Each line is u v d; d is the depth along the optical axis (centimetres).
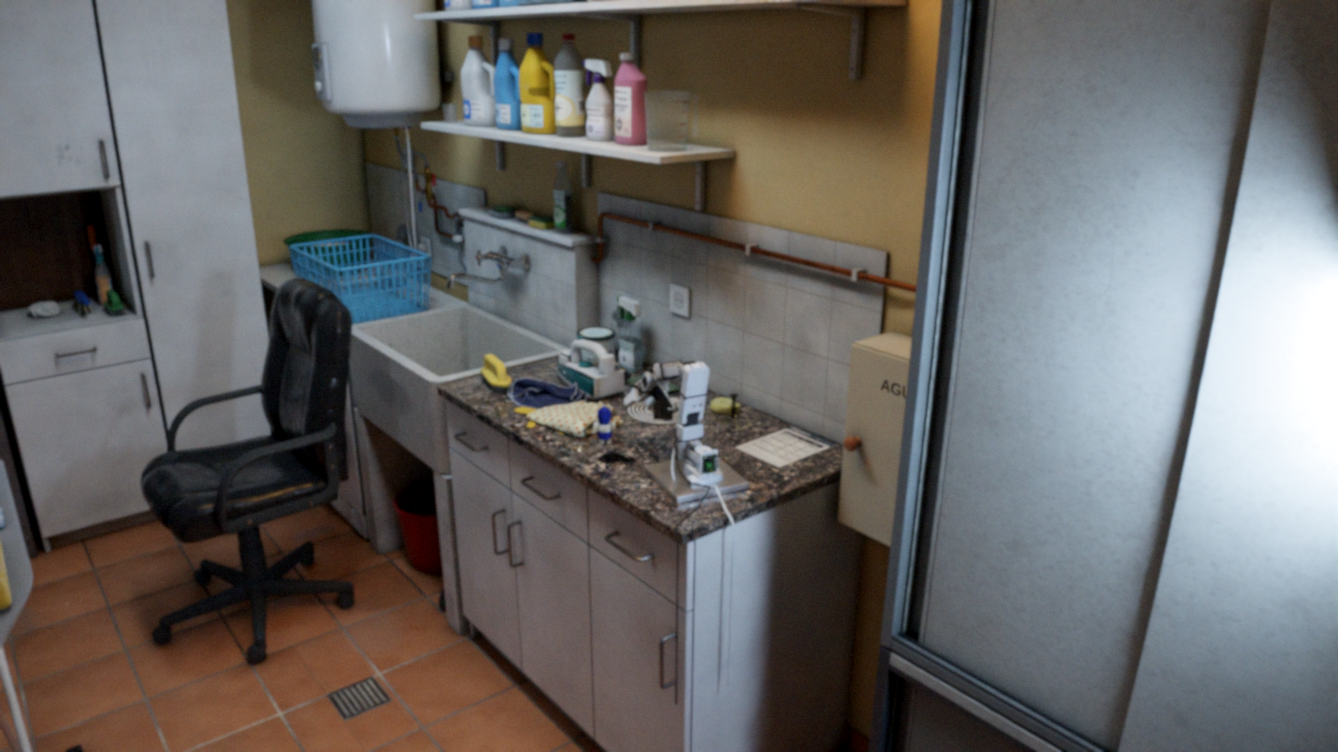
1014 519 150.8
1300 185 107.0
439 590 325.2
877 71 199.4
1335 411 108.9
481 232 333.7
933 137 145.1
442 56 350.8
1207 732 129.7
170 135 333.1
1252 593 121.1
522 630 262.7
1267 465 116.5
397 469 342.5
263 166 402.0
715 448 227.6
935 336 156.0
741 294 246.8
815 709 238.8
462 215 349.8
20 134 302.9
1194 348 122.7
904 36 192.2
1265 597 119.8
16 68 297.1
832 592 229.0
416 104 331.6
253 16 382.8
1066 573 145.2
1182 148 118.5
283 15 390.3
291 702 267.5
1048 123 132.2
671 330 273.7
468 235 342.1
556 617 244.2
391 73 322.4
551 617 246.5
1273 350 113.2
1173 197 120.7
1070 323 136.1
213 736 253.0
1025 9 131.1
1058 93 130.1
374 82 321.5
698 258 257.4
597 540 218.9
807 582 221.0
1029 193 136.9
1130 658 139.2
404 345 336.4
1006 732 157.8
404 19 319.7
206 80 335.8
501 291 331.1
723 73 236.0
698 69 242.9
